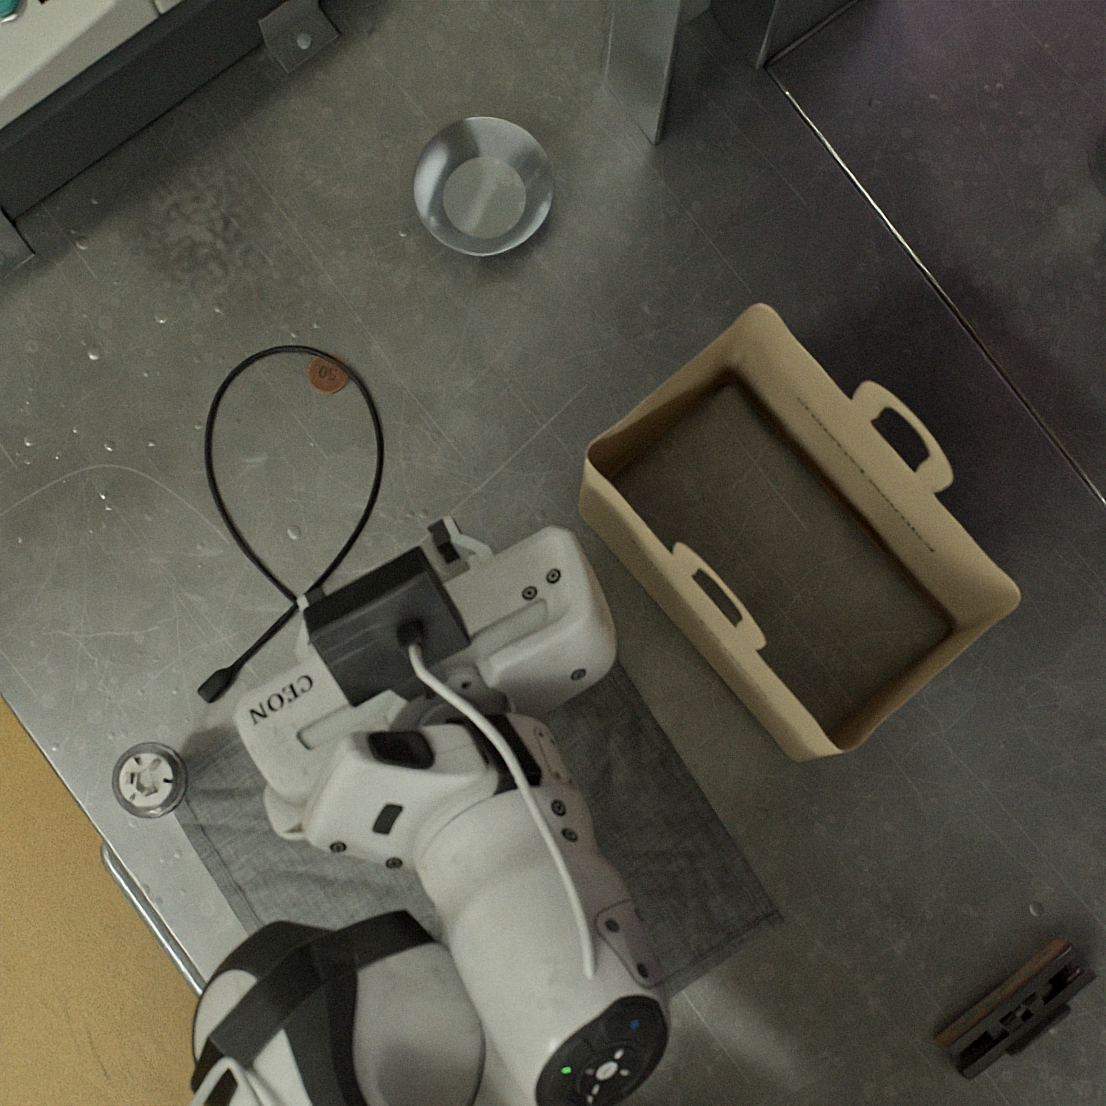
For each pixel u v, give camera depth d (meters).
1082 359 1.323
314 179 1.334
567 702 1.295
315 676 1.125
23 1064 2.211
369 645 1.039
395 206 1.332
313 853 1.284
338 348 1.322
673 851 1.285
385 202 1.333
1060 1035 1.274
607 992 0.962
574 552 1.112
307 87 1.341
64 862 2.235
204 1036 0.993
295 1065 0.958
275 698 1.126
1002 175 1.336
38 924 2.228
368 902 1.281
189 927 1.280
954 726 1.296
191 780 1.289
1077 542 1.309
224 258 1.328
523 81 1.342
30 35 1.195
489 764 1.034
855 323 1.325
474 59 1.344
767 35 1.283
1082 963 1.279
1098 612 1.304
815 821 1.289
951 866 1.286
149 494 1.310
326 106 1.340
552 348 1.322
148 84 1.284
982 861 1.286
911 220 1.333
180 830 1.286
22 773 2.246
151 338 1.322
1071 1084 1.271
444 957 1.039
